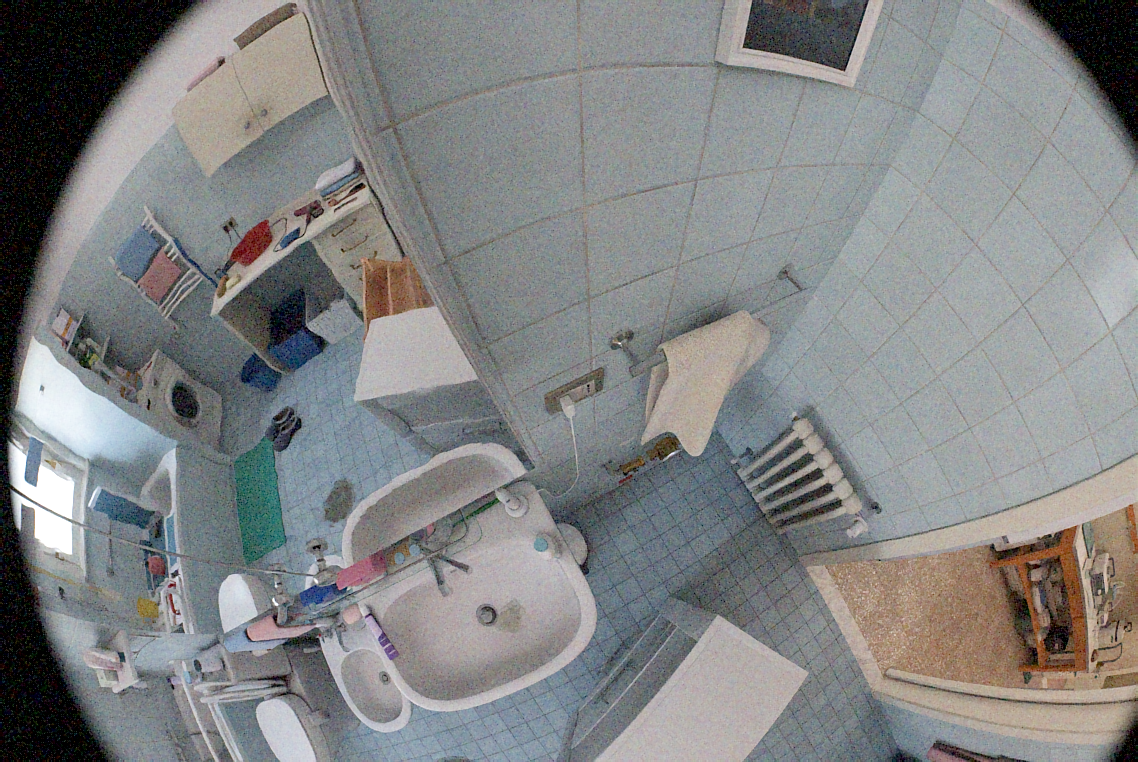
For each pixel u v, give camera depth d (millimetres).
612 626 1516
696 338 582
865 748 1188
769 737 1283
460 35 129
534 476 982
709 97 258
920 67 224
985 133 234
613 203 347
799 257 660
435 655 857
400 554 625
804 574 1594
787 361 1140
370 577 580
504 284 375
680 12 160
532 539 871
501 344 461
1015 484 483
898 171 463
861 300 750
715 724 743
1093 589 635
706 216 432
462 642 884
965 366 544
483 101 188
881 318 718
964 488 643
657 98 244
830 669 1402
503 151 237
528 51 163
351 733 1195
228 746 532
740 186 402
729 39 183
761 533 1674
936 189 410
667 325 649
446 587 753
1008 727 417
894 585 1546
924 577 1549
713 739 725
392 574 582
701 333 585
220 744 689
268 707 793
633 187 338
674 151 313
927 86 264
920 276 560
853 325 814
